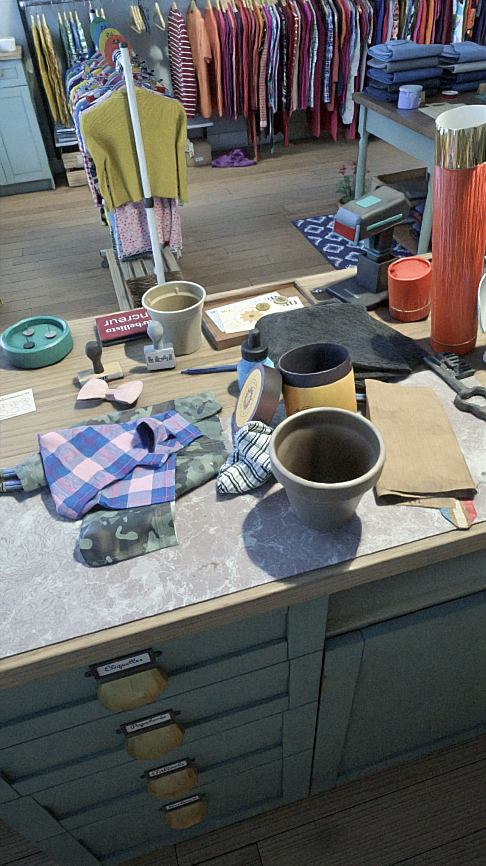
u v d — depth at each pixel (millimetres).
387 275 917
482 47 2536
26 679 519
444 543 576
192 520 611
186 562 571
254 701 765
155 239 2038
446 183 635
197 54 3859
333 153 4474
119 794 849
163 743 715
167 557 577
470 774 1222
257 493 635
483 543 597
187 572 562
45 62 3910
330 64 4074
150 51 4142
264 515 611
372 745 1049
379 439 547
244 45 3830
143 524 585
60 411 768
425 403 704
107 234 3522
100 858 1027
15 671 506
